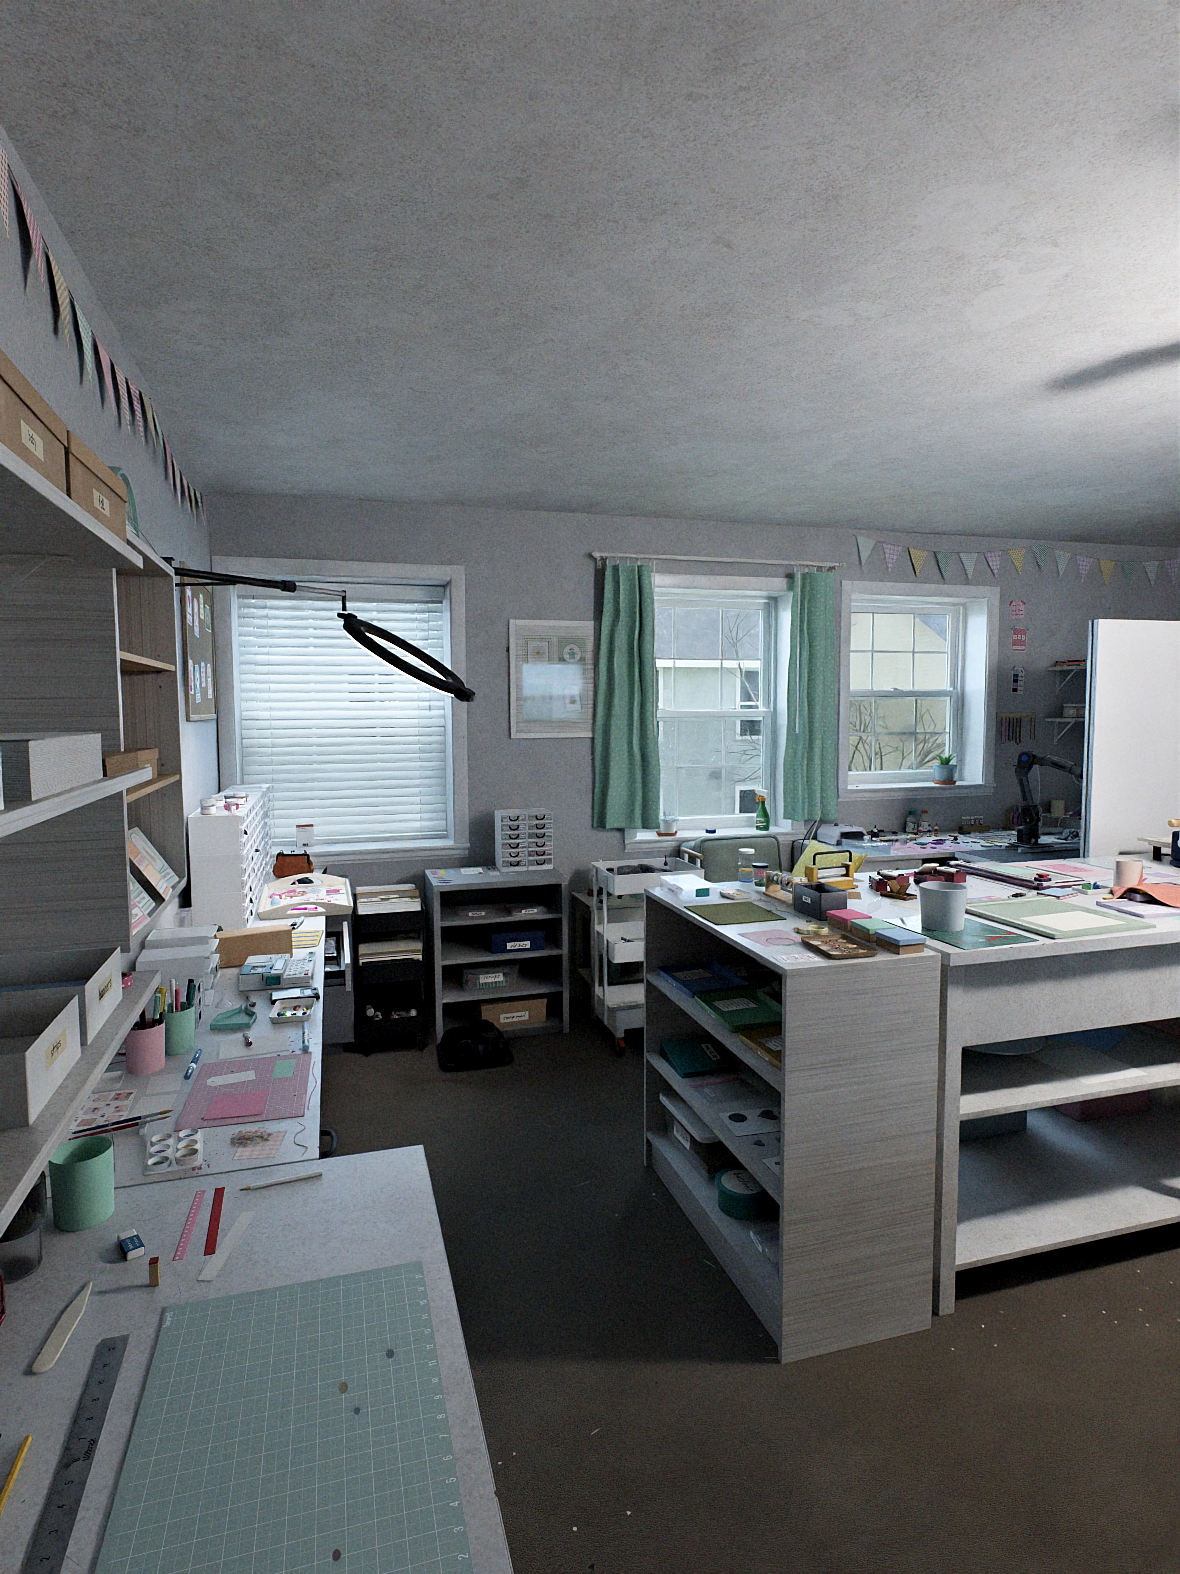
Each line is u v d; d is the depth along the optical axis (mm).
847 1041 1938
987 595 4969
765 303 2063
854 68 1304
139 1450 841
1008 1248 2169
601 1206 2572
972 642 5109
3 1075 787
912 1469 1680
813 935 2104
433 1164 2814
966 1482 1651
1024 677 5096
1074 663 5000
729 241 1787
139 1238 1163
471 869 4085
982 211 1684
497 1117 3134
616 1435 1763
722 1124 2283
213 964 2313
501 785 4269
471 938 4123
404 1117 3139
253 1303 1048
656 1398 1856
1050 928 2171
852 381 2563
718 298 2036
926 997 1989
